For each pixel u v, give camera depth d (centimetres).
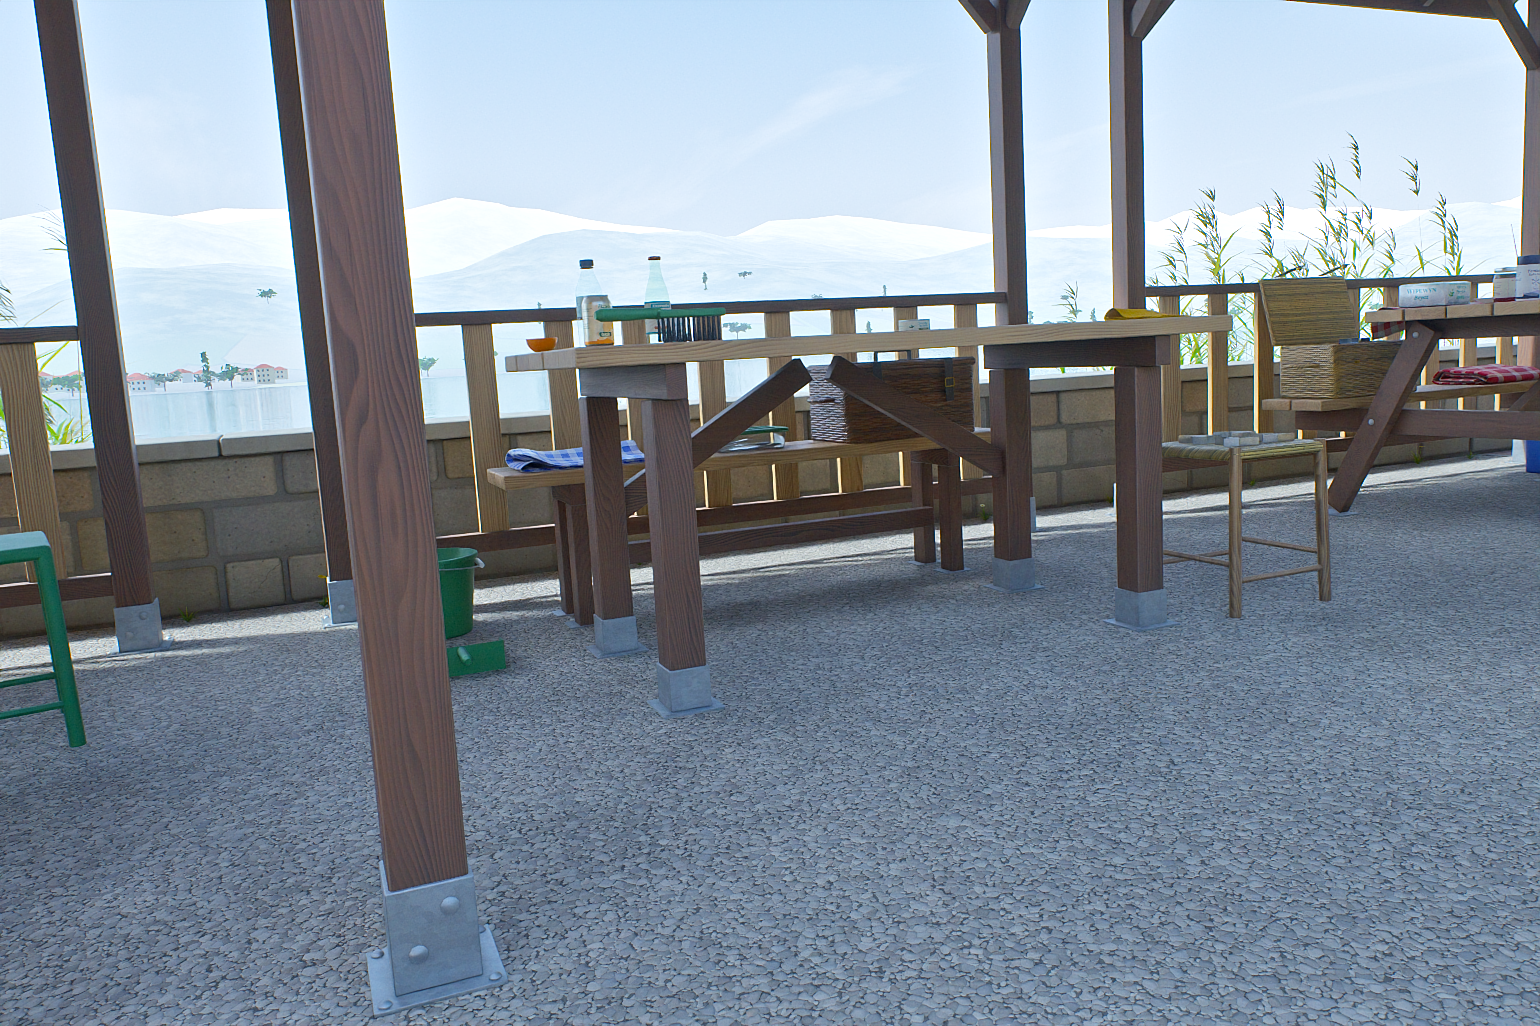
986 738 205.4
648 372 227.5
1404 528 388.9
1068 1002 122.2
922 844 163.1
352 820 184.0
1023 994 124.2
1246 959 128.6
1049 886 148.4
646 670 263.8
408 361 124.0
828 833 168.6
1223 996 121.7
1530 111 520.3
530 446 391.4
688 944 138.9
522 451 309.5
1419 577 313.8
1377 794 171.4
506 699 246.9
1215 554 316.5
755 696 238.8
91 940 148.6
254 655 300.4
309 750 220.2
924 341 236.8
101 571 345.0
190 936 148.1
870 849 162.4
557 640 297.8
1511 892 140.1
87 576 309.1
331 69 118.1
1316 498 290.5
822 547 417.3
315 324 321.8
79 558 342.4
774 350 223.7
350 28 118.5
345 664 285.4
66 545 340.3
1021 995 124.0
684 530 227.1
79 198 296.5
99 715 252.5
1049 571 350.6
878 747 203.9
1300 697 218.2
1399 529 387.6
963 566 358.4
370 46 119.4
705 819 176.4
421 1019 126.0
